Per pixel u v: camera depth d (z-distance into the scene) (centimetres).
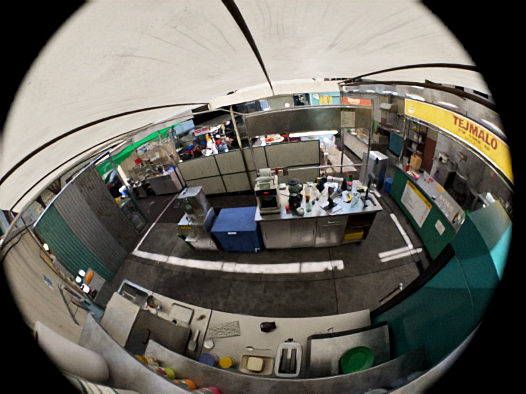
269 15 29.6
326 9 20.6
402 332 35.1
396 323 44.0
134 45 23.8
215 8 21.6
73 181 171.5
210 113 847.9
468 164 105.9
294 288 187.2
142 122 186.0
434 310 20.9
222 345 82.0
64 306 30.6
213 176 382.4
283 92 236.4
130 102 80.2
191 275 234.5
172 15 18.3
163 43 32.0
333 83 206.5
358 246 209.9
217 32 38.0
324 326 80.6
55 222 123.3
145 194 529.0
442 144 194.2
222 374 32.7
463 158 119.6
